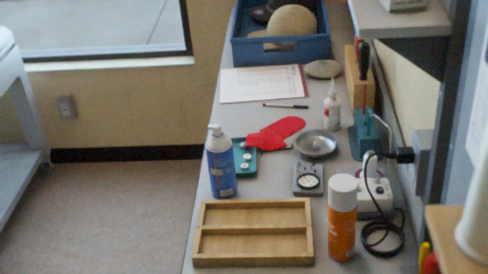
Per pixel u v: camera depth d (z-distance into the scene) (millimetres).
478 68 704
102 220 2614
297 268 1182
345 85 1795
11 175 2607
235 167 1479
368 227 1246
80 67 2680
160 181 2821
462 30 841
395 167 1434
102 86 2736
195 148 2908
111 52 2717
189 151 2921
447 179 864
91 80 2720
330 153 1481
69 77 2718
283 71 1893
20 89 2594
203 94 2729
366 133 1454
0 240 2555
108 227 2571
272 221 1293
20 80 2566
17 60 2531
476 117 716
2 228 2363
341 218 1115
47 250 2479
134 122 2843
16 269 2398
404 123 1409
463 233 510
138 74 2687
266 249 1222
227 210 1335
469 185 756
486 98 677
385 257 1189
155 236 2500
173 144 2907
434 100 1104
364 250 1210
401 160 1093
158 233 2514
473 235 494
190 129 2848
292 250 1214
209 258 1191
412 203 1238
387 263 1175
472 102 732
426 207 562
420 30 845
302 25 1923
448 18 856
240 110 1719
